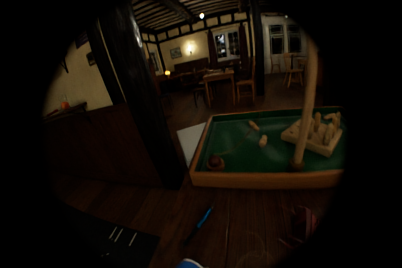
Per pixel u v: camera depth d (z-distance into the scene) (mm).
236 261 234
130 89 877
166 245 288
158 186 1403
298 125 521
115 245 928
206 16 5199
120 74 838
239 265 226
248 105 2979
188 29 5648
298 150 311
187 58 6332
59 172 2088
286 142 490
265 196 345
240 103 3198
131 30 753
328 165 350
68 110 914
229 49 5782
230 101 3486
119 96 936
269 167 407
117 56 779
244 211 324
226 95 4085
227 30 5328
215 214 335
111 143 1250
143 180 1416
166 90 6453
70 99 1094
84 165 1644
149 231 1010
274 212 302
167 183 1319
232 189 389
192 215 345
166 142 1129
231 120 754
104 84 928
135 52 795
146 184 1442
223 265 233
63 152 1651
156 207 1202
